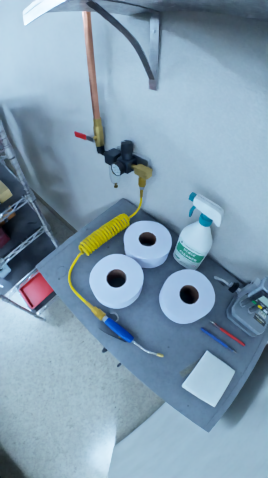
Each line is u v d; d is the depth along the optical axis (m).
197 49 0.206
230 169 0.359
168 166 0.491
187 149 0.408
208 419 0.338
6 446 0.746
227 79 0.221
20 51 0.464
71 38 0.320
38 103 0.699
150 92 0.352
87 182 0.911
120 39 0.268
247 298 0.432
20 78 0.627
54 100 0.608
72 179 1.019
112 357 1.207
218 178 0.400
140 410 0.995
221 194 0.424
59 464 0.727
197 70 0.243
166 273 0.573
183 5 0.121
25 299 1.228
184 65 0.250
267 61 0.145
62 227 1.838
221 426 0.400
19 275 0.926
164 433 0.626
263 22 0.091
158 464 0.413
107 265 0.524
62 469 0.704
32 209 0.877
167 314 0.483
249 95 0.216
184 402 0.372
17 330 1.291
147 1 0.122
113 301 0.469
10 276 0.922
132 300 0.501
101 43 0.299
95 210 1.072
